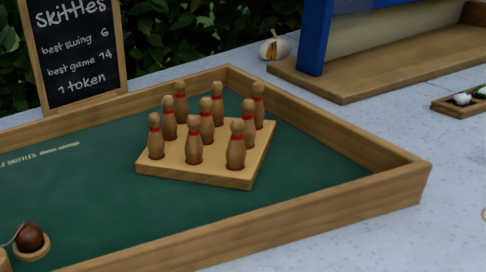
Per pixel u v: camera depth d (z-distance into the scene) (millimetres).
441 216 503
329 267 483
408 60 768
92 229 603
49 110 935
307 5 764
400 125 655
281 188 579
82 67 901
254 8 1248
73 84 917
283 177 596
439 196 527
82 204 655
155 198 625
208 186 619
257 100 642
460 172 550
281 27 1146
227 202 582
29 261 580
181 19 1127
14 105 1103
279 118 716
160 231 568
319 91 770
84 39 870
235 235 499
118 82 936
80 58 890
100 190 672
